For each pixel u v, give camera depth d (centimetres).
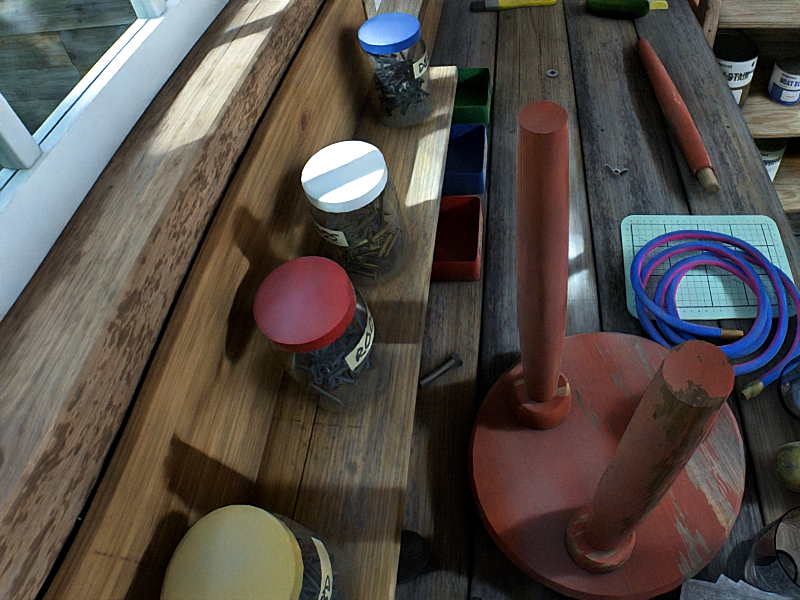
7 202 25.1
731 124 96.7
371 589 30.0
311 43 52.7
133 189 31.9
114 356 24.5
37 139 29.2
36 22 171.3
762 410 57.8
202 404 30.2
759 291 67.5
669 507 47.9
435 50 118.6
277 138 44.5
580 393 58.3
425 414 60.1
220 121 37.4
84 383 22.2
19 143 26.3
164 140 35.5
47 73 187.3
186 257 32.2
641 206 83.4
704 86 105.4
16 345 23.2
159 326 28.7
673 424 19.5
